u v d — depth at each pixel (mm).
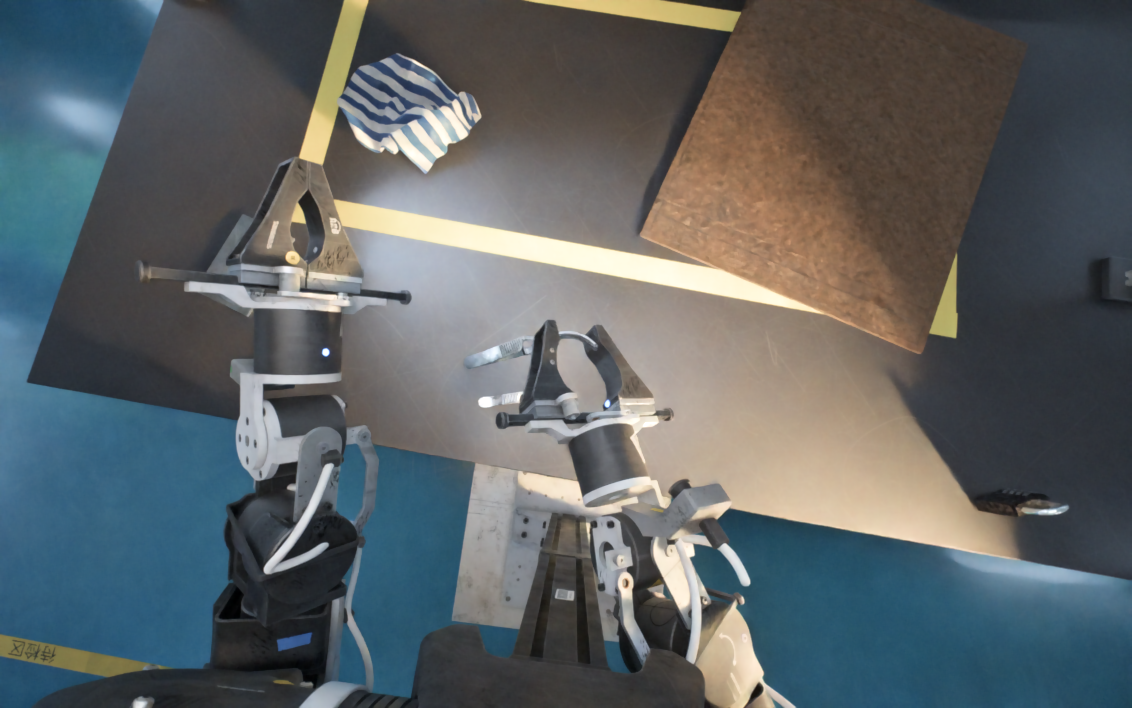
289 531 326
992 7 750
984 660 1281
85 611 1291
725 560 1319
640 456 383
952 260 679
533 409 376
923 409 650
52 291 1432
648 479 376
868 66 728
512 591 850
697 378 655
